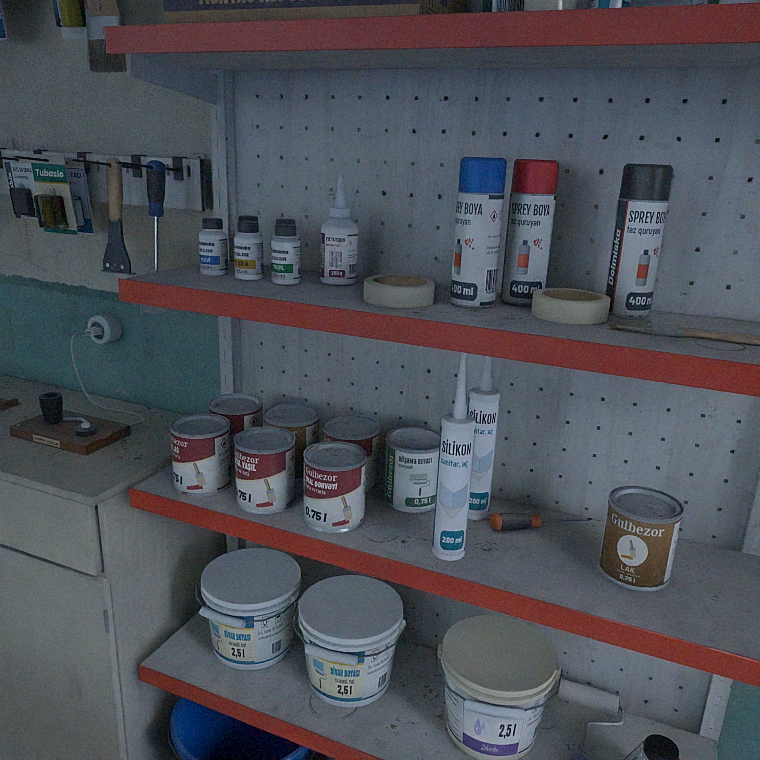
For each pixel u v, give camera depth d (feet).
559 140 3.456
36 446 4.453
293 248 3.604
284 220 3.847
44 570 4.219
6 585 4.422
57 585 4.209
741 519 3.616
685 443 3.622
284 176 4.116
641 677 4.097
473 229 3.158
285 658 4.403
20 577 4.337
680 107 3.210
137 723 4.533
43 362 5.547
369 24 2.787
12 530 4.235
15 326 5.560
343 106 3.852
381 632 3.879
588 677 4.239
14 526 4.216
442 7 3.058
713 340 2.874
